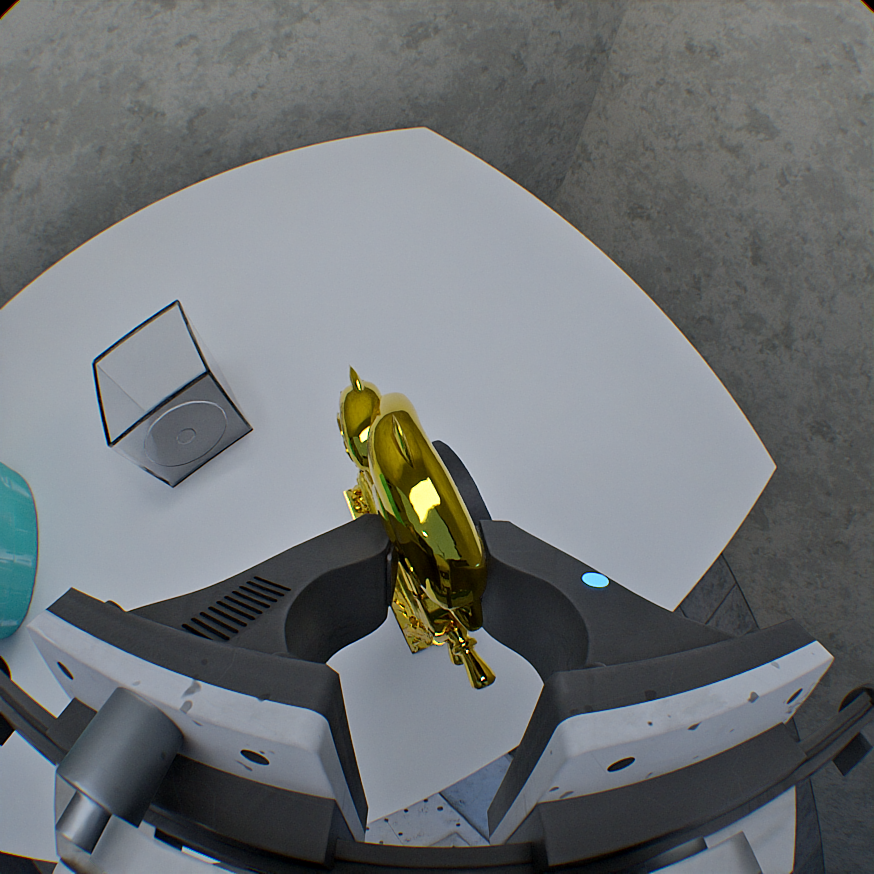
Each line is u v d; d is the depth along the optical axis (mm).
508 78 558
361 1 291
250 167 404
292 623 53
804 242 447
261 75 354
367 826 327
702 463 272
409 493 69
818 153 290
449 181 408
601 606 57
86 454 212
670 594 223
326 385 260
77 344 252
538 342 300
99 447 216
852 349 442
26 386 224
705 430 288
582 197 951
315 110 474
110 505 201
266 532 214
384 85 485
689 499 256
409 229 349
